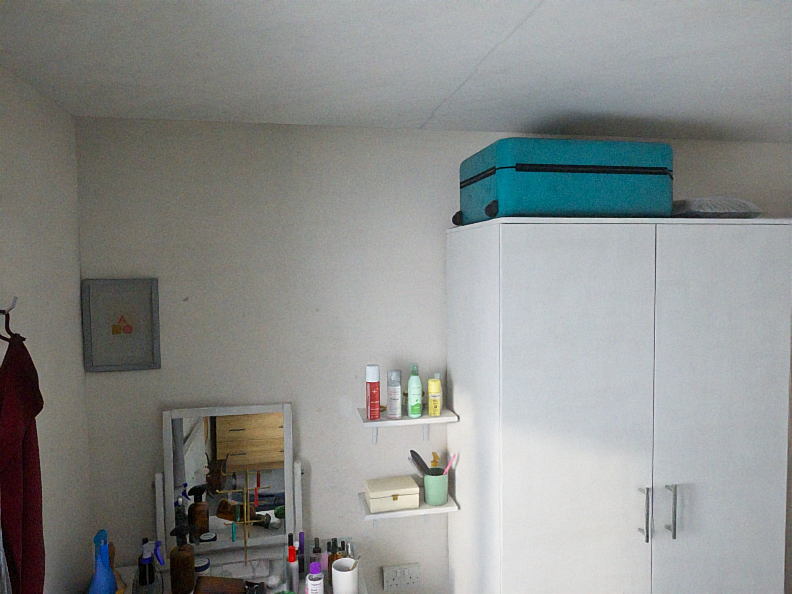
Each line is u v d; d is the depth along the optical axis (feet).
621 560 5.563
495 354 5.346
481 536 5.859
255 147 6.485
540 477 5.339
